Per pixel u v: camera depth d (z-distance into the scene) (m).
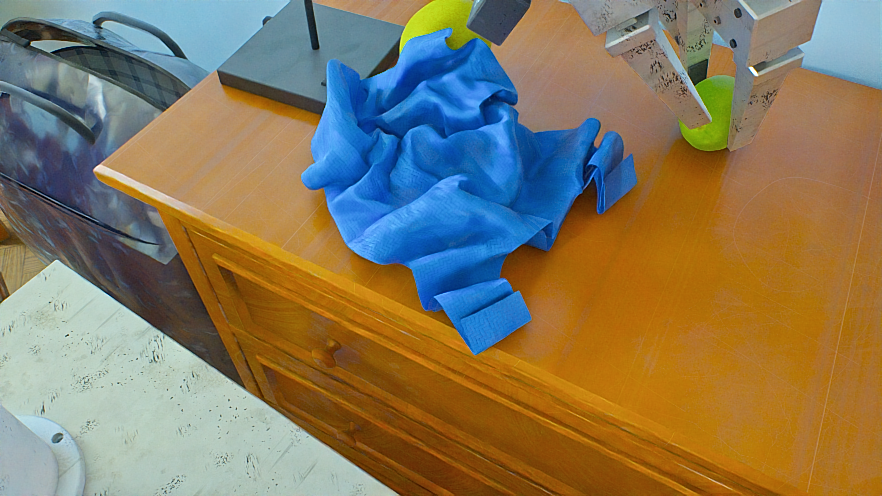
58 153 0.850
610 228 0.538
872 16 0.612
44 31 1.029
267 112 0.632
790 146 0.595
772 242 0.527
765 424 0.433
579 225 0.540
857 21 0.621
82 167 0.836
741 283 0.502
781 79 0.470
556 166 0.548
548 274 0.510
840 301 0.491
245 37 1.080
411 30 0.606
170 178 0.578
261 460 0.513
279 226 0.543
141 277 0.923
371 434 0.806
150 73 1.072
